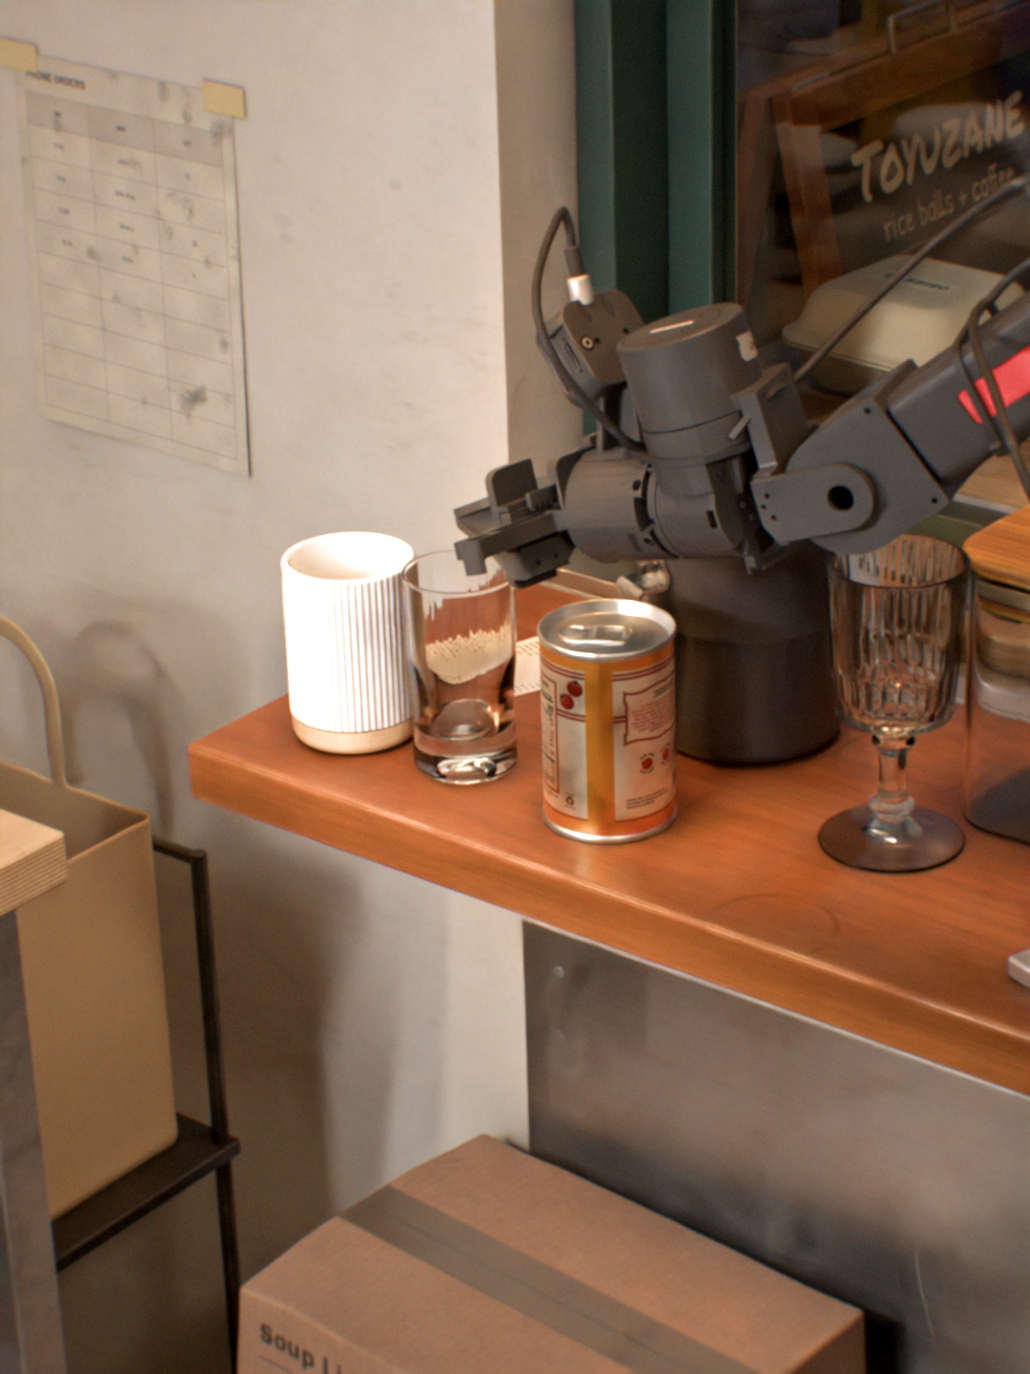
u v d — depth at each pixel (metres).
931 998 1.534
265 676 2.207
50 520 2.294
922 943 1.582
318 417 2.085
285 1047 2.337
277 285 2.066
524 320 1.971
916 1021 1.541
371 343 2.031
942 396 1.427
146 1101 2.203
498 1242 2.068
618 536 1.547
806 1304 2.000
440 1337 1.979
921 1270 2.012
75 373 2.215
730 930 1.600
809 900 1.625
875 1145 1.999
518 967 2.150
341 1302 2.016
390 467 2.060
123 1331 2.598
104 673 2.316
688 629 1.738
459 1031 2.210
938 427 1.434
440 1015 2.217
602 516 1.548
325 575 1.814
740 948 1.597
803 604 1.727
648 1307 2.000
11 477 2.305
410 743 1.805
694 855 1.673
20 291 2.227
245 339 2.102
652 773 1.679
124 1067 2.175
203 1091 2.418
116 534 2.254
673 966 1.631
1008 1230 1.954
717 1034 2.052
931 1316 2.021
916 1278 2.017
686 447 1.485
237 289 2.089
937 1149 1.968
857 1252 2.042
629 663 1.645
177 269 2.116
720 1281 2.023
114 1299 2.590
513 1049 2.182
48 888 1.828
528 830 1.704
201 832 2.311
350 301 2.030
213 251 2.090
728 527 1.496
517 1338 1.975
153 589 2.249
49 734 2.174
